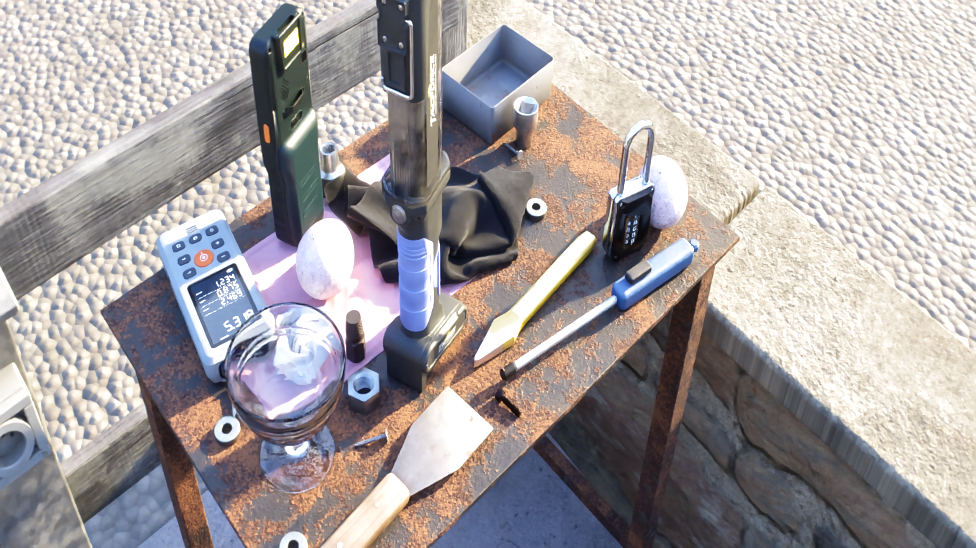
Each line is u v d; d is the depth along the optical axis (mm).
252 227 1005
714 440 1379
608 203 960
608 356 915
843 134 2354
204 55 2452
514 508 1648
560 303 955
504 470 831
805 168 2263
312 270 901
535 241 1008
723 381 1319
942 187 2245
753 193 1413
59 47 2459
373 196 1020
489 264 973
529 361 894
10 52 2441
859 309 1260
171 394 865
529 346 919
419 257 806
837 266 1309
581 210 1041
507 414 868
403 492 795
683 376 1132
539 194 1054
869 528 1189
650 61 2508
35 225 1067
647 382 1464
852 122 2387
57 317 1880
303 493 807
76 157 2186
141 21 2543
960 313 1986
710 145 1462
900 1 2775
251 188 2141
